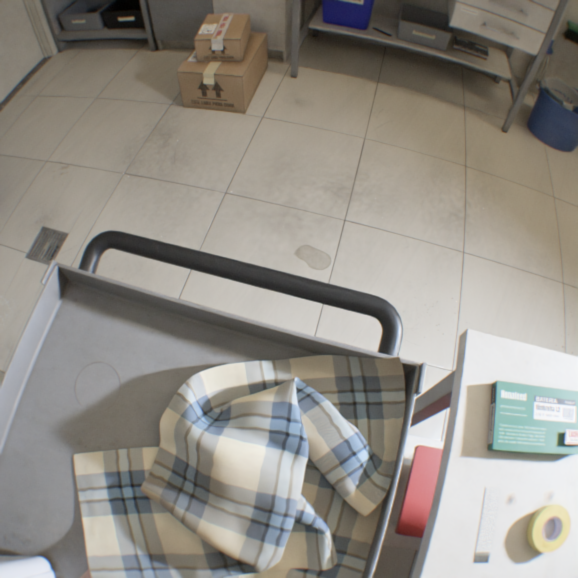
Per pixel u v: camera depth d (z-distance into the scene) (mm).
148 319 428
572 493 347
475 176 1608
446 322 1307
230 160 1605
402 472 906
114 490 342
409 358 1251
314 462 349
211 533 308
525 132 1775
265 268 418
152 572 305
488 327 1300
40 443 360
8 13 1604
